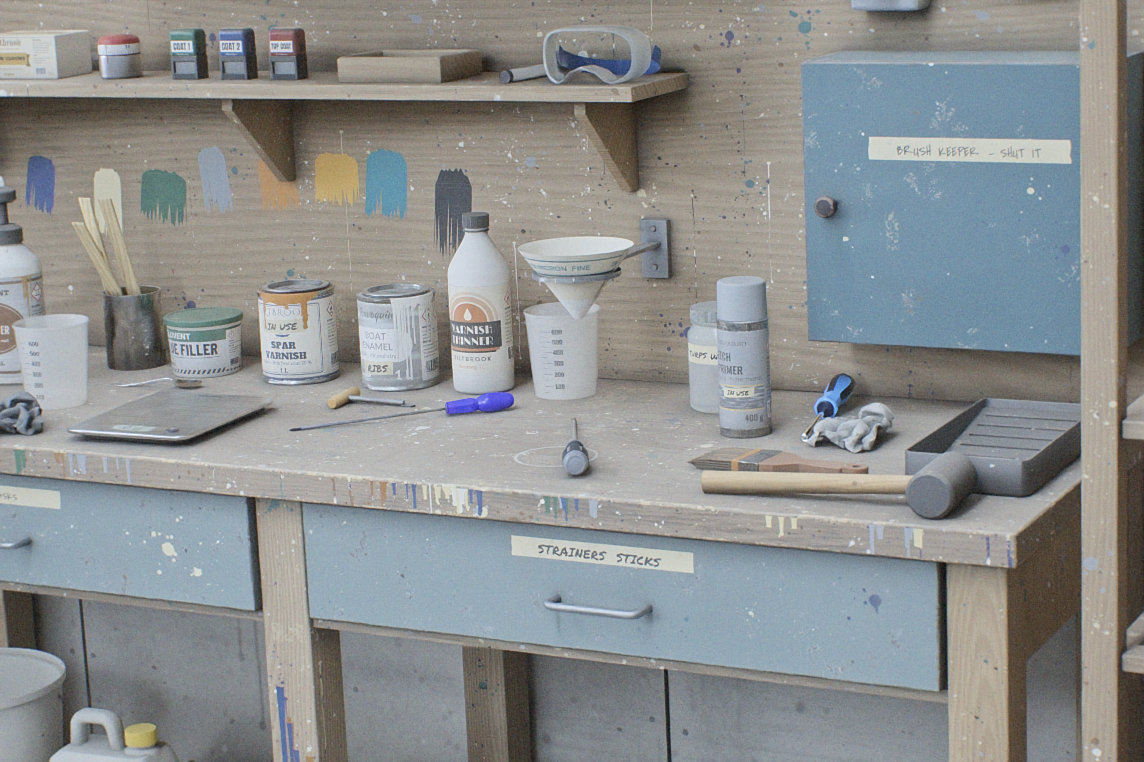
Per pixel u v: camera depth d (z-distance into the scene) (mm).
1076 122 3112
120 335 3841
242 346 3922
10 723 3805
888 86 3212
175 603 3382
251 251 3878
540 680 3829
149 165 3932
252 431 3421
